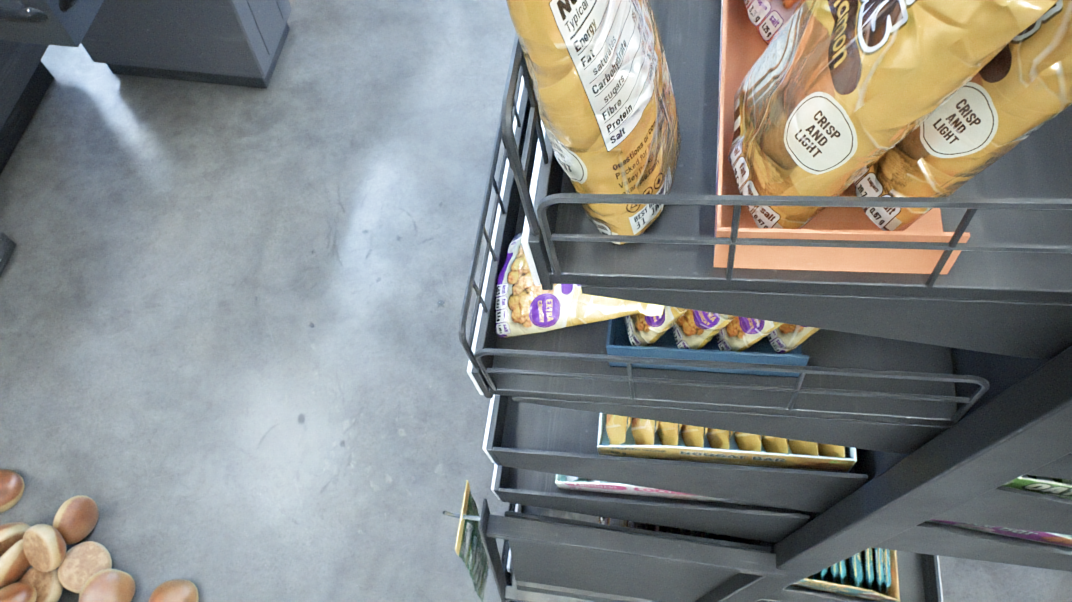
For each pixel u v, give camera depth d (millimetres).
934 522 823
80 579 1563
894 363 558
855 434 577
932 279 381
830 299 410
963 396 541
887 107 307
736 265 409
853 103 318
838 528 712
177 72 2218
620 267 424
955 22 273
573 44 311
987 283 384
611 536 913
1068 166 406
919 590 1270
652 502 850
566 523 936
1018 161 413
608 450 746
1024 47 297
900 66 296
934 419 535
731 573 1072
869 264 391
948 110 335
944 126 339
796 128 350
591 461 733
